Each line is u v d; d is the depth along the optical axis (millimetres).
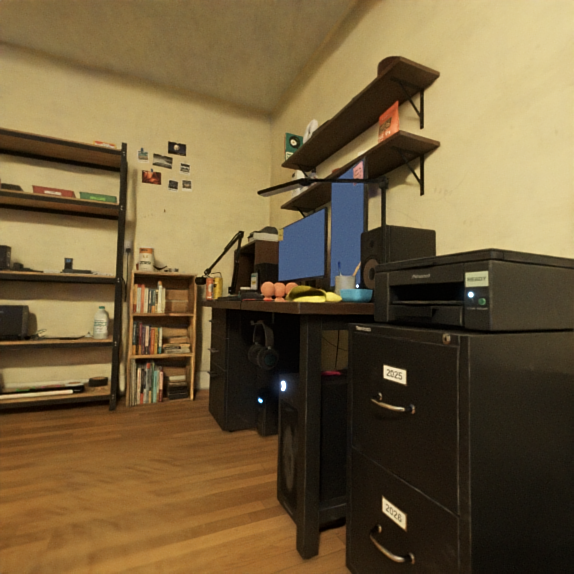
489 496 650
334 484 1132
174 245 2880
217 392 2065
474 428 640
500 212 1189
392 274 962
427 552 711
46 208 2496
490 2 1253
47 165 2530
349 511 963
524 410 704
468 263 745
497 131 1210
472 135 1300
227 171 3096
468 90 1324
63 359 2524
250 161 3191
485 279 706
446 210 1397
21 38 2407
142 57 2569
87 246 2616
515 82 1158
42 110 2530
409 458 767
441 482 687
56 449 1694
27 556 986
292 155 2275
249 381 1990
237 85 2876
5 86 2444
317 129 2037
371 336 905
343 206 1587
